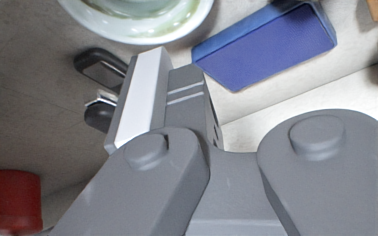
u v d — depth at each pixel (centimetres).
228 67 30.4
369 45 31.2
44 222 72.6
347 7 26.3
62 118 39.9
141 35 24.7
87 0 22.0
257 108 41.4
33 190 57.1
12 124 40.3
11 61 29.2
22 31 26.0
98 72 30.3
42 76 31.7
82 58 28.6
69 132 43.7
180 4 23.2
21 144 46.0
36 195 57.7
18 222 54.3
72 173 59.7
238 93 37.6
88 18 22.6
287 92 38.3
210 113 6.1
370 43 30.9
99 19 23.2
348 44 30.8
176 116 5.6
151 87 5.6
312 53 29.4
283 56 29.5
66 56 29.2
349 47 31.2
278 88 37.3
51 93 34.6
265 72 31.7
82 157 52.6
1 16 24.4
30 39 26.9
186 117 5.4
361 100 34.7
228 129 44.6
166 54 7.1
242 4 25.1
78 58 28.8
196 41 28.7
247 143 42.7
